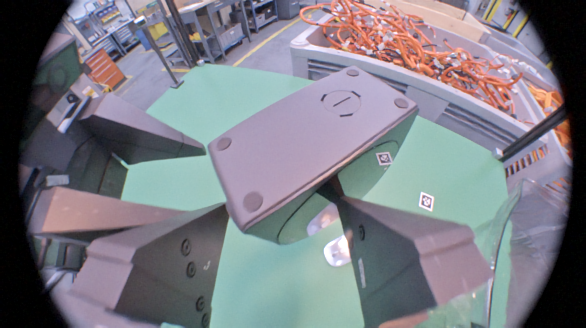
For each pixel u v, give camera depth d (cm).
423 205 38.4
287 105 10.8
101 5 259.0
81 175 7.7
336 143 8.8
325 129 9.4
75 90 73.6
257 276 33.9
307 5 375.6
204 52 216.0
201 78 73.4
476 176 40.3
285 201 7.9
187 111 61.8
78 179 7.4
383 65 53.0
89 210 5.9
